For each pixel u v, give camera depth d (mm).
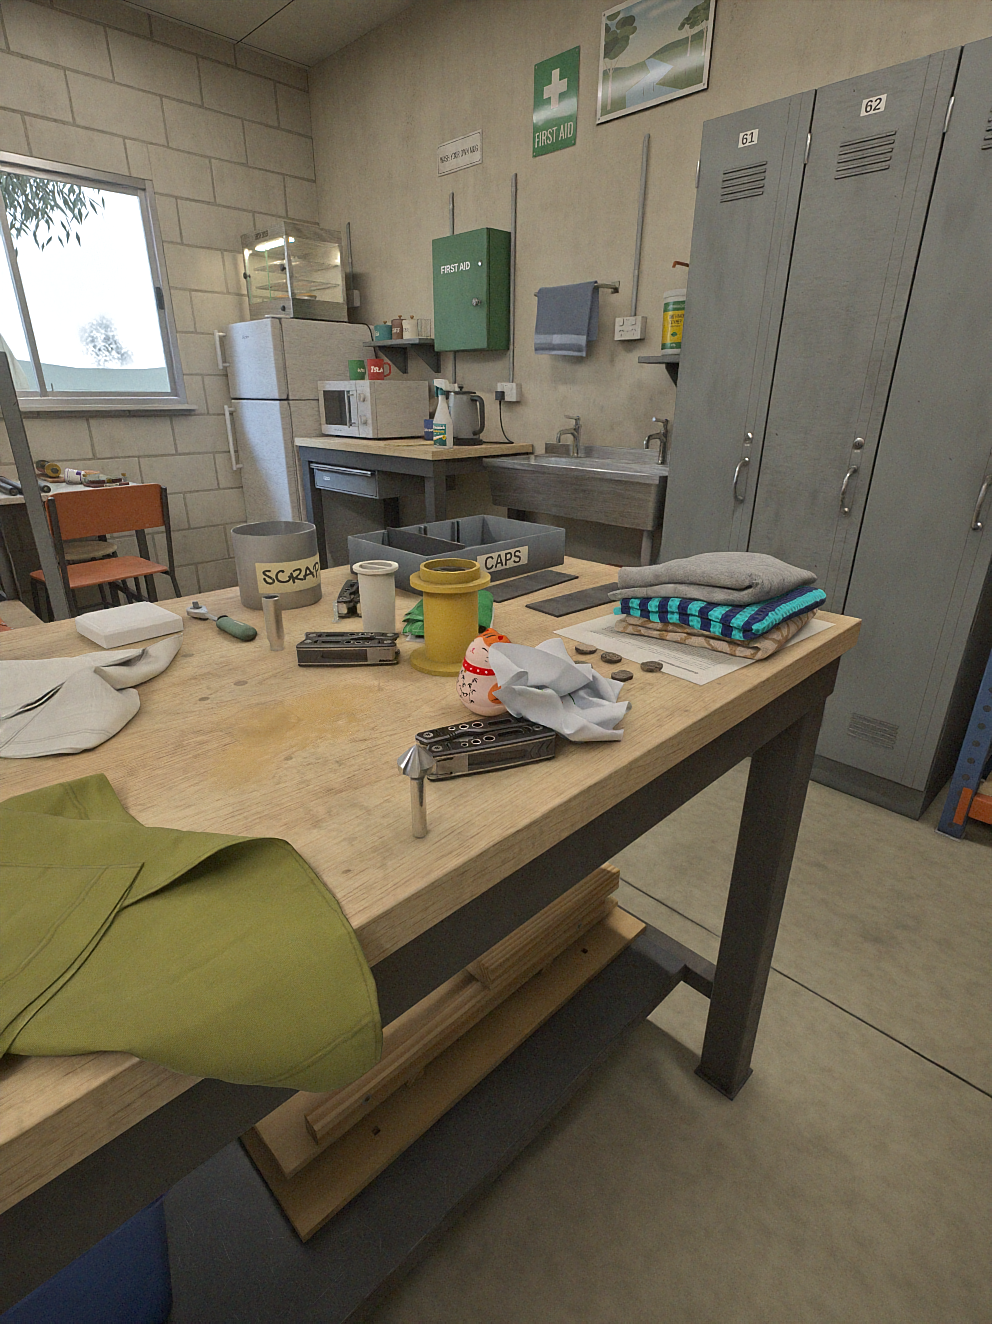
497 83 2761
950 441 1599
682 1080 1181
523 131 2732
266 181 3569
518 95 2706
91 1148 291
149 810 470
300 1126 861
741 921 1041
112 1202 321
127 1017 301
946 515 1643
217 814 465
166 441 3571
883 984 1375
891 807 1939
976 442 1564
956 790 1787
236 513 3938
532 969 1091
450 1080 951
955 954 1449
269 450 3559
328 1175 836
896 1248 952
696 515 2116
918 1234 968
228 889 391
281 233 3229
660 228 2434
